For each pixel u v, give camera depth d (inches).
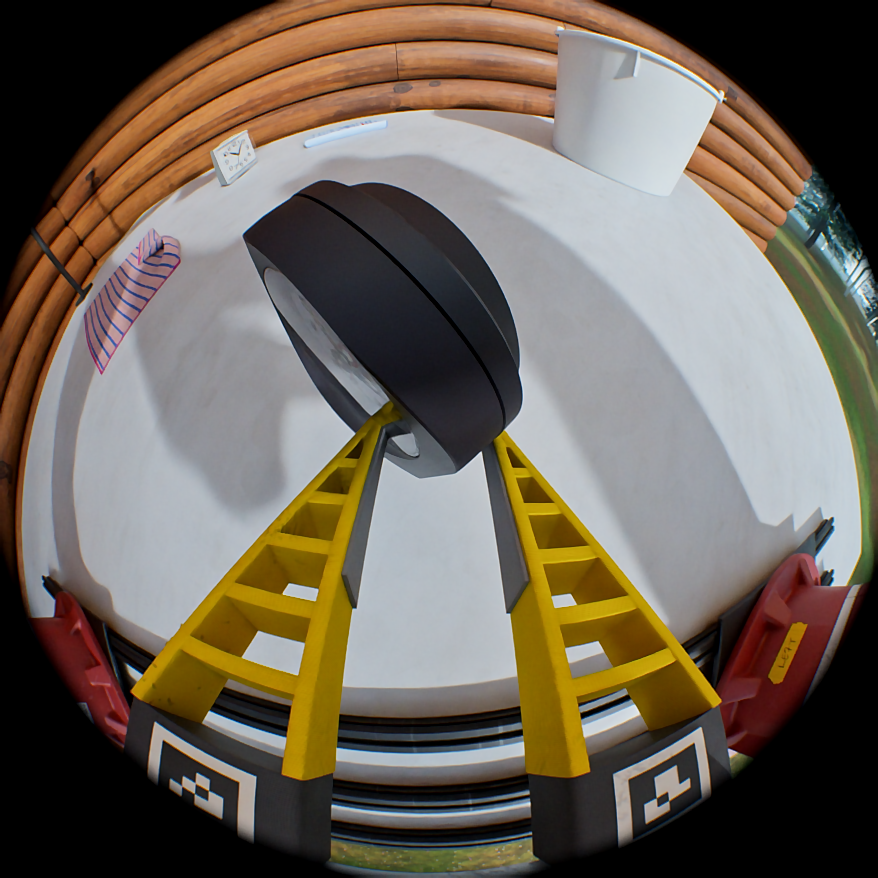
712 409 7.66
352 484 2.69
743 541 6.01
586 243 10.32
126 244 15.68
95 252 19.70
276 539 2.02
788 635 2.58
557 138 14.04
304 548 2.00
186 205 15.57
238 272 10.20
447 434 2.20
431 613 6.04
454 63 15.50
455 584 6.28
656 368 8.17
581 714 4.31
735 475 6.82
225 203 13.73
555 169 13.42
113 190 13.24
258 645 5.54
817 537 4.74
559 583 2.27
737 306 9.69
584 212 11.36
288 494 7.00
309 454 7.37
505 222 10.67
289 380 8.13
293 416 7.74
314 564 2.08
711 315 9.23
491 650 5.67
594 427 7.51
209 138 16.90
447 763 4.35
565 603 6.00
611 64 5.39
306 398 7.92
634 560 6.25
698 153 20.40
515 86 18.81
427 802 3.20
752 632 3.72
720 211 15.08
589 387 7.92
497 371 2.18
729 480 6.78
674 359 8.31
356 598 2.17
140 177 15.10
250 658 5.36
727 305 9.62
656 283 9.66
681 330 8.79
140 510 6.65
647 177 12.05
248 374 8.27
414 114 19.61
